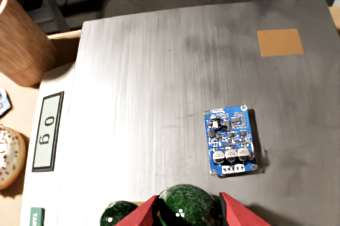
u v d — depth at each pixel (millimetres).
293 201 225
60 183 266
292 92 263
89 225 244
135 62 306
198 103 275
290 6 304
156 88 289
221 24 308
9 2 294
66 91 332
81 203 254
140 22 328
